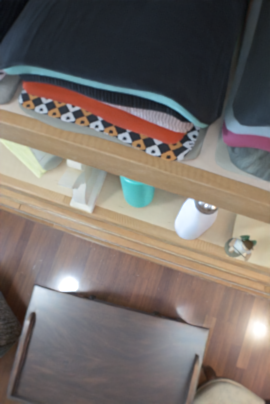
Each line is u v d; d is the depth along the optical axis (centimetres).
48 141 46.1
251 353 173.5
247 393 130.3
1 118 44.8
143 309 179.9
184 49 31.9
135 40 31.6
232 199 43.9
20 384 112.4
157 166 42.9
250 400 128.2
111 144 43.6
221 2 34.3
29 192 83.0
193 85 32.0
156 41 31.5
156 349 115.4
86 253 187.5
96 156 45.6
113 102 36.8
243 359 172.8
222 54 34.5
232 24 35.6
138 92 33.5
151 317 118.2
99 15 32.5
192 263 125.8
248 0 42.1
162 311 179.6
